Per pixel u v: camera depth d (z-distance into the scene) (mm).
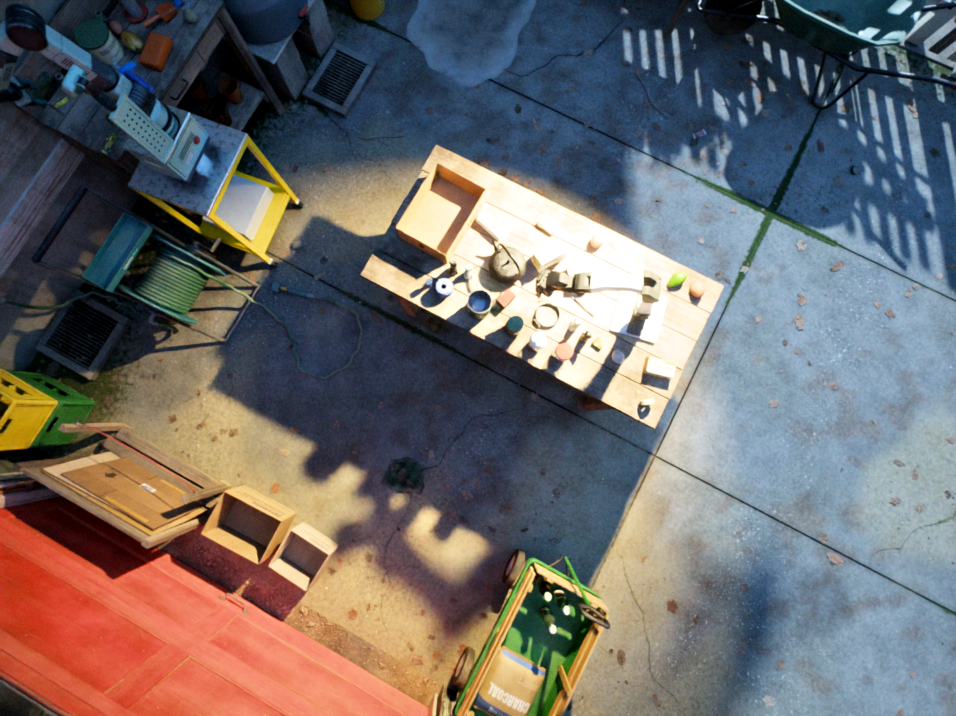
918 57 3146
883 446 2815
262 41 2732
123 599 2244
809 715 2627
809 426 2836
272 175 2633
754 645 2678
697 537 2759
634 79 3150
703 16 3206
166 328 2938
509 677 2381
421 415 2873
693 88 3136
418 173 3080
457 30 3211
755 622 2694
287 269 3005
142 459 2804
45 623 1918
